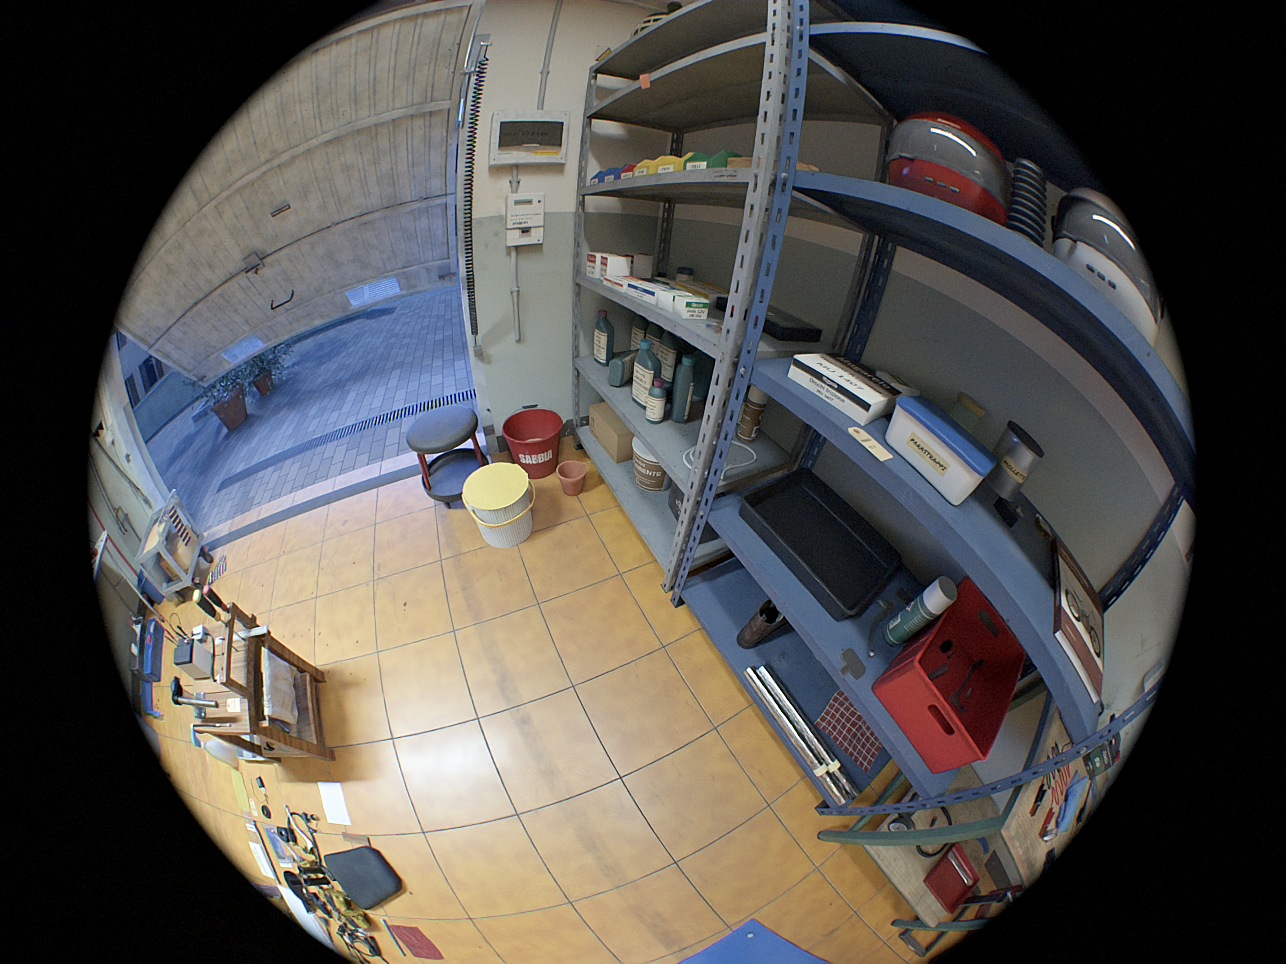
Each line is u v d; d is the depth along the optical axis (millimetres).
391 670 883
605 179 865
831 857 515
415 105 506
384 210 1004
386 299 1713
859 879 410
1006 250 153
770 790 739
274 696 421
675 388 1097
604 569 1325
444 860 451
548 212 1087
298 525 1218
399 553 1239
